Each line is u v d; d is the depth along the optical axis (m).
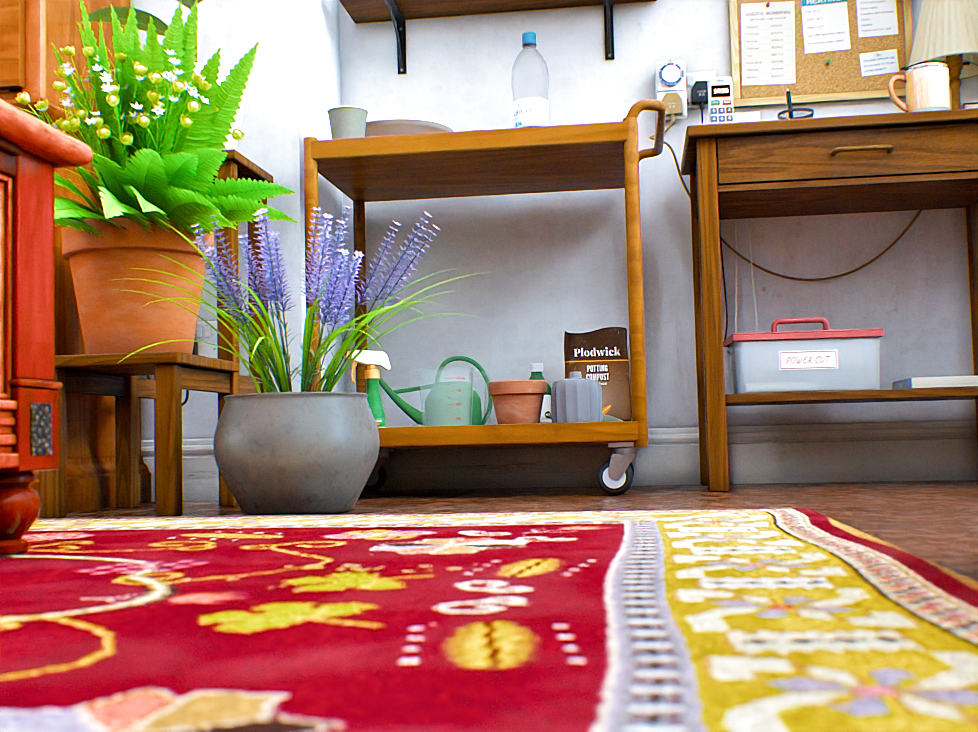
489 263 2.763
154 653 0.602
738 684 0.495
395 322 2.787
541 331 2.736
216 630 0.672
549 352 2.730
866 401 2.475
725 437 2.298
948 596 0.738
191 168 1.882
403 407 2.578
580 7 2.768
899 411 2.609
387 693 0.493
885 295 2.628
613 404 2.524
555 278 2.738
